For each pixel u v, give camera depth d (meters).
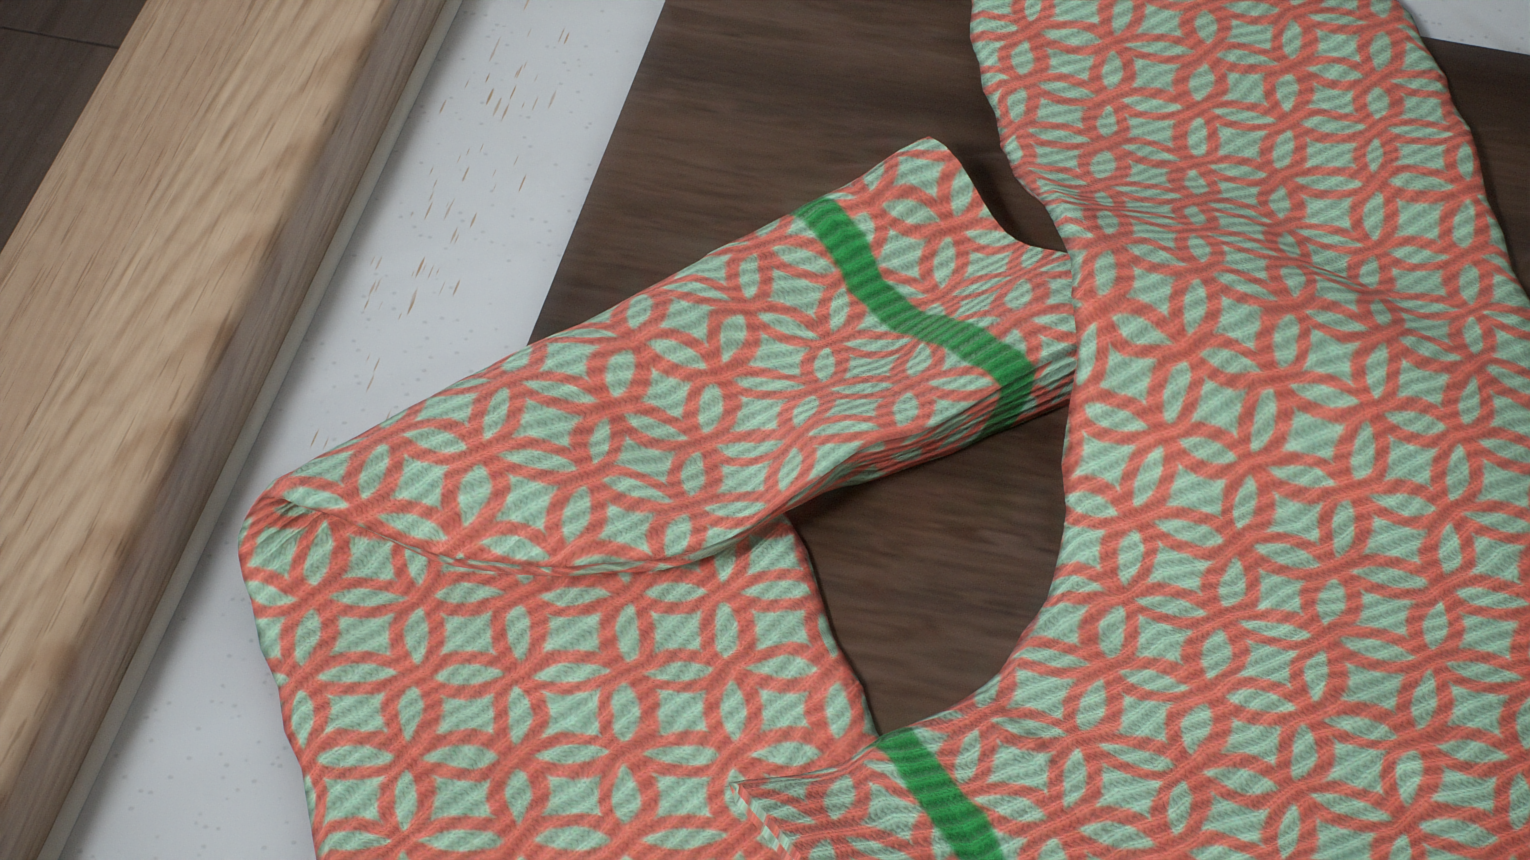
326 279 0.501
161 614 0.453
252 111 0.498
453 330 0.496
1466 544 0.464
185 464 0.454
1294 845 0.427
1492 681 0.448
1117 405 0.469
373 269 0.504
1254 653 0.449
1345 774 0.436
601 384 0.462
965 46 0.541
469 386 0.459
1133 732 0.439
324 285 0.500
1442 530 0.466
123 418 0.452
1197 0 0.547
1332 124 0.526
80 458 0.447
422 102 0.532
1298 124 0.526
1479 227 0.509
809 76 0.534
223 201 0.484
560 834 0.423
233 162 0.490
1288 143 0.523
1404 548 0.464
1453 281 0.501
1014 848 0.424
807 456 0.453
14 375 0.578
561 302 0.495
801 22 0.544
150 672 0.448
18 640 0.425
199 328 0.465
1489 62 0.544
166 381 0.458
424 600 0.450
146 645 0.449
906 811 0.425
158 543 0.449
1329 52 0.539
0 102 1.913
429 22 0.539
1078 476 0.465
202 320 0.466
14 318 0.588
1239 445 0.471
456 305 0.500
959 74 0.536
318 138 0.496
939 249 0.497
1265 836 0.427
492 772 0.430
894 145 0.523
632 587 0.453
